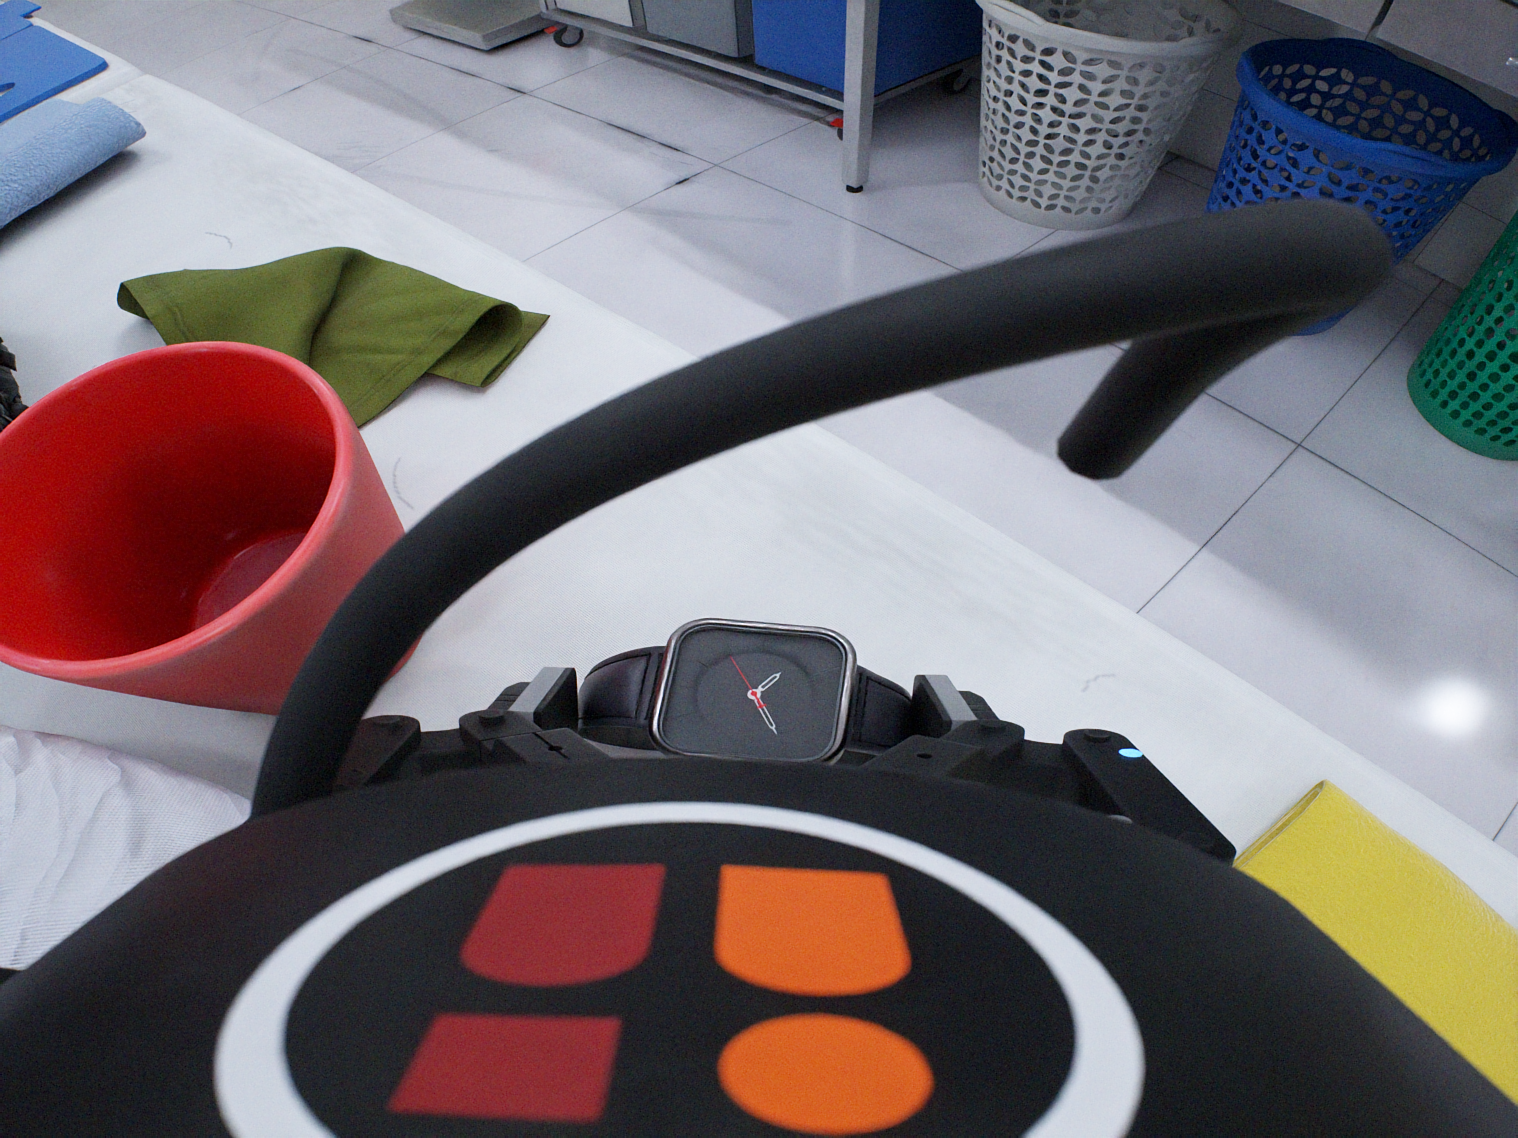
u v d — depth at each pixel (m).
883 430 1.321
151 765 0.173
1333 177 1.508
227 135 0.416
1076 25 1.381
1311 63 1.159
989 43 1.249
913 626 0.263
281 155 0.399
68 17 2.477
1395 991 0.191
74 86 0.476
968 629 0.262
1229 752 0.241
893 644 0.260
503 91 1.861
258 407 0.219
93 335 0.335
